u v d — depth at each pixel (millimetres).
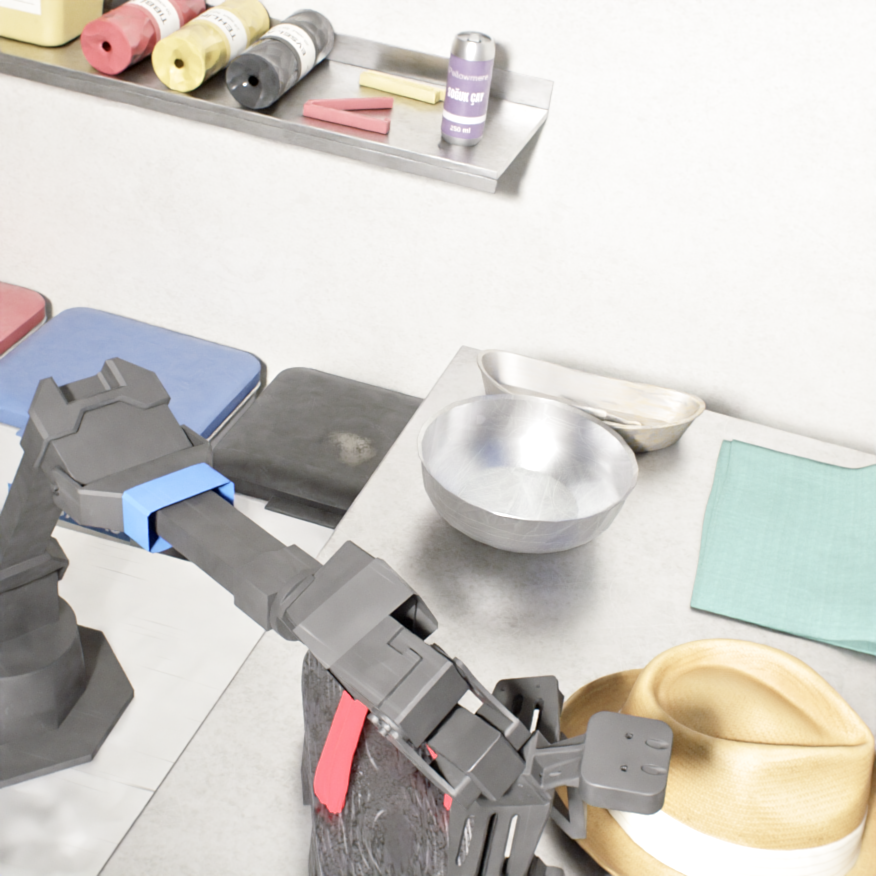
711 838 1055
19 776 1221
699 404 1568
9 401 2083
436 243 2124
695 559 1404
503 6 1918
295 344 2294
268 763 1126
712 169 1936
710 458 1554
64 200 2299
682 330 2067
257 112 1843
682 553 1409
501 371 1618
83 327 2269
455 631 1278
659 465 1532
